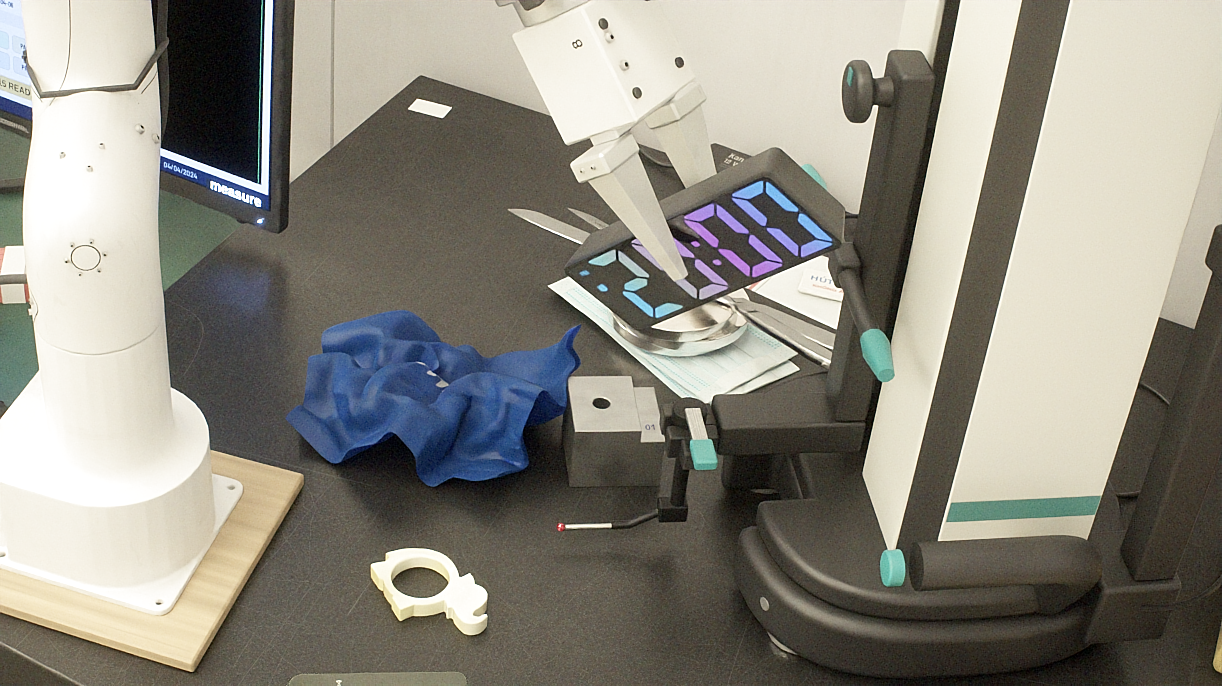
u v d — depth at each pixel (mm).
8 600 1122
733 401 1181
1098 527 1175
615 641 1160
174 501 1117
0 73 1499
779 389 1262
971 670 1140
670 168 1598
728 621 1181
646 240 987
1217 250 991
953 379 1047
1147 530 1100
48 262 1010
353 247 1473
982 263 999
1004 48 931
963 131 997
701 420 1153
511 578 1196
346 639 1140
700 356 1386
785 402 1184
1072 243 982
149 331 1066
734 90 1581
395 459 1278
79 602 1127
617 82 951
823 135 1566
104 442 1090
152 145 1072
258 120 1391
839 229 966
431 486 1260
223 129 1412
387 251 1473
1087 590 1088
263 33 1350
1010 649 1134
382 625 1153
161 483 1113
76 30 1064
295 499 1237
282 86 1369
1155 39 910
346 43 1740
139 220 1021
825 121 1558
